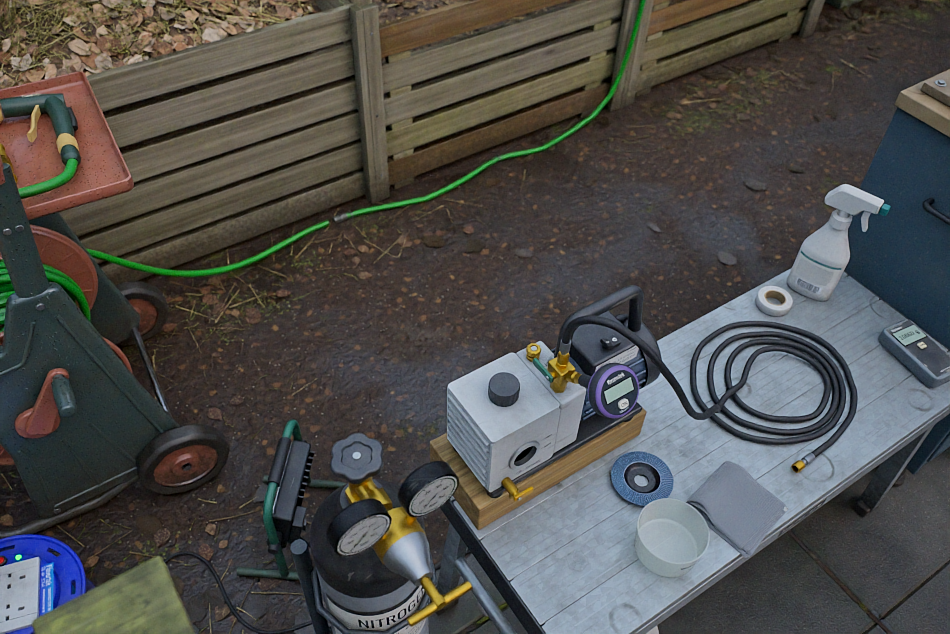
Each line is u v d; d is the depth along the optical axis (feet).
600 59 9.011
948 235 4.976
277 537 5.222
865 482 6.293
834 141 9.314
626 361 3.996
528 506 4.233
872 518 6.085
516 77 8.462
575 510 4.223
